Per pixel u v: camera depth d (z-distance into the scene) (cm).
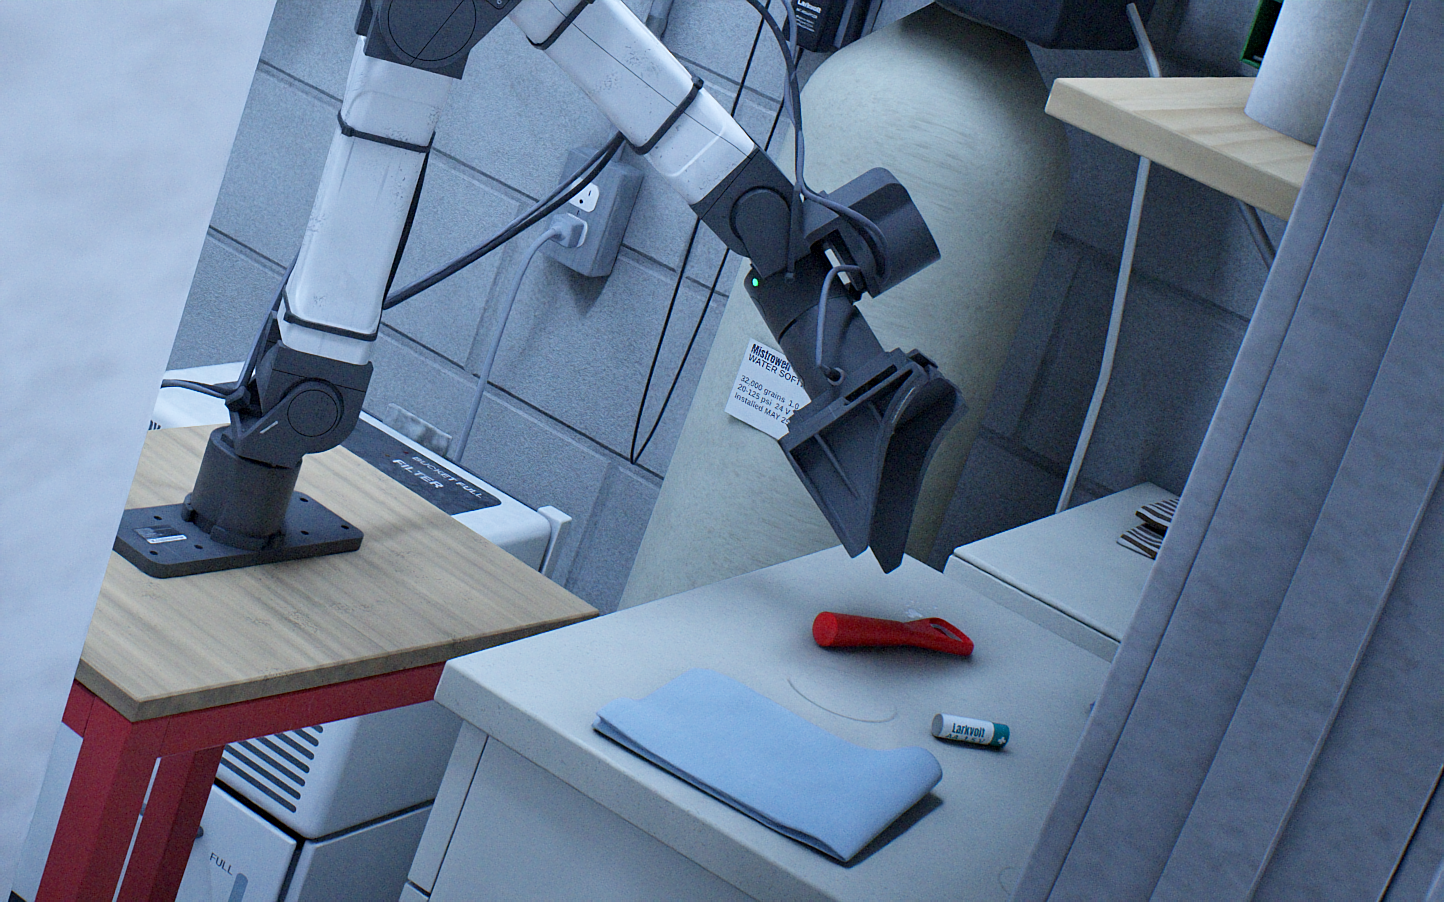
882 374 178.1
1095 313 258.9
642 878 153.1
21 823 24.9
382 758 261.0
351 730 254.9
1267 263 141.3
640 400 289.6
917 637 181.1
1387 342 97.1
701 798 151.3
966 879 150.2
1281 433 99.6
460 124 303.5
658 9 285.5
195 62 22.7
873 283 181.1
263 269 320.1
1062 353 260.9
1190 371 252.9
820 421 173.6
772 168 177.4
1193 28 252.9
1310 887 98.3
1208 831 99.8
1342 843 97.6
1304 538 98.9
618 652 167.7
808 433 173.8
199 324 325.9
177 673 162.6
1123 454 256.9
